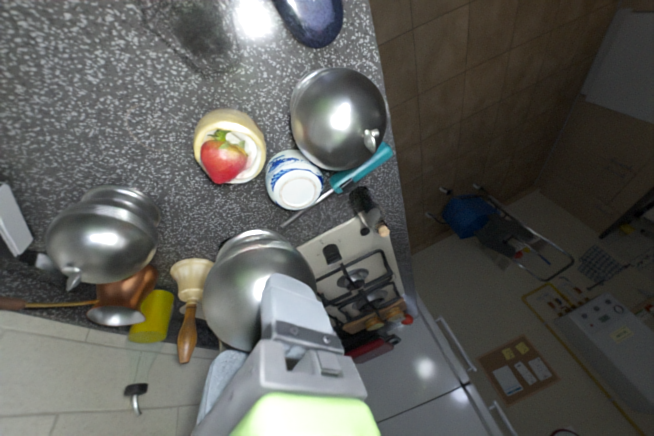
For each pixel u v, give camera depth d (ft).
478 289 6.695
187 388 1.419
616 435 3.831
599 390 4.334
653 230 5.556
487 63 3.811
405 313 3.641
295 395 0.234
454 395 3.382
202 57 0.594
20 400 0.723
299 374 0.256
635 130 4.200
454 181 6.153
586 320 4.531
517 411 4.743
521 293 6.161
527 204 7.633
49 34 0.444
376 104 0.579
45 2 0.407
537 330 5.505
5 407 0.682
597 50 4.259
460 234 5.873
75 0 0.423
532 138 5.854
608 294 4.609
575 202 6.460
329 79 0.552
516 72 4.126
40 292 0.913
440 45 3.354
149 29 0.508
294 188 0.868
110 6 0.453
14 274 0.849
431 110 4.218
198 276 1.152
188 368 1.506
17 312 0.826
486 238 5.760
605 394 4.194
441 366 3.689
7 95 0.486
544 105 5.047
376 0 2.694
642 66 3.587
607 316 4.397
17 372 0.751
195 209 0.954
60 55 0.477
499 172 6.555
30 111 0.527
